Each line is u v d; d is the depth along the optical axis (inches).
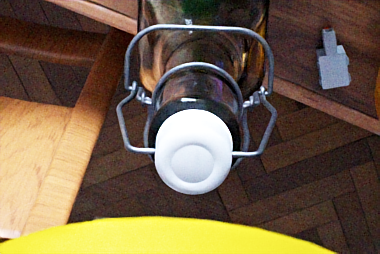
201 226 2.89
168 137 7.49
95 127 20.27
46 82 50.41
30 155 19.02
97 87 21.74
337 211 53.98
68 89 50.59
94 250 2.61
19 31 24.34
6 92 50.87
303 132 51.24
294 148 51.82
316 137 51.37
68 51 23.82
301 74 18.22
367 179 52.68
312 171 52.59
